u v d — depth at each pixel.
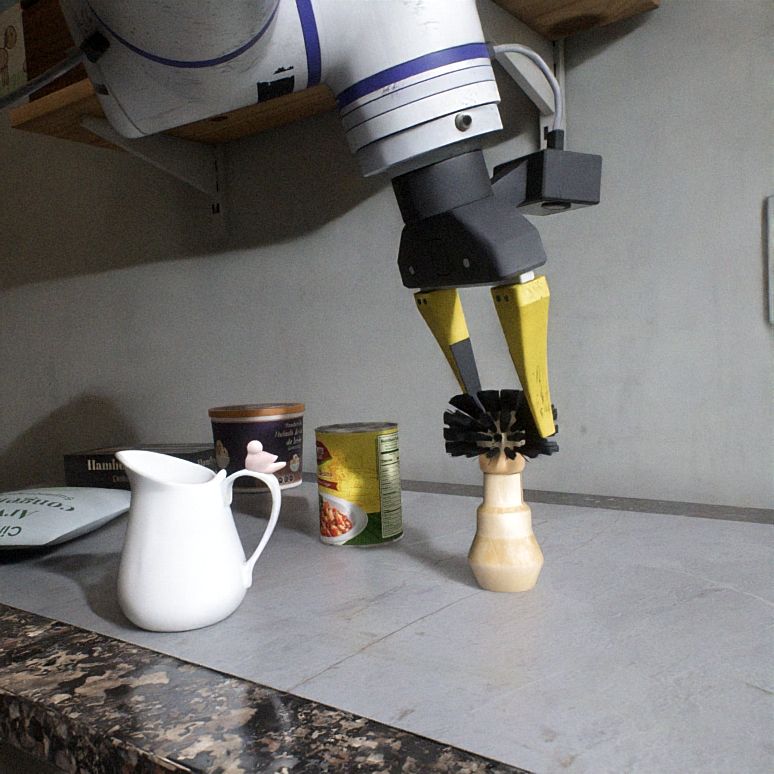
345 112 0.473
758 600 0.490
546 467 0.893
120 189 1.349
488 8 0.729
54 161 1.466
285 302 1.128
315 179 1.077
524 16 0.774
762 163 0.738
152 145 1.091
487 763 0.314
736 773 0.299
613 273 0.830
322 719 0.358
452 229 0.471
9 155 1.561
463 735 0.335
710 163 0.765
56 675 0.426
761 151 0.737
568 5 0.755
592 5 0.758
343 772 0.313
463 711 0.356
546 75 0.516
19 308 1.581
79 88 0.956
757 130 0.738
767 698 0.359
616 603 0.494
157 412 1.331
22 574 0.633
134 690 0.401
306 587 0.556
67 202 1.450
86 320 1.441
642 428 0.822
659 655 0.410
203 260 1.231
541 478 0.898
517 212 0.464
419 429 0.998
